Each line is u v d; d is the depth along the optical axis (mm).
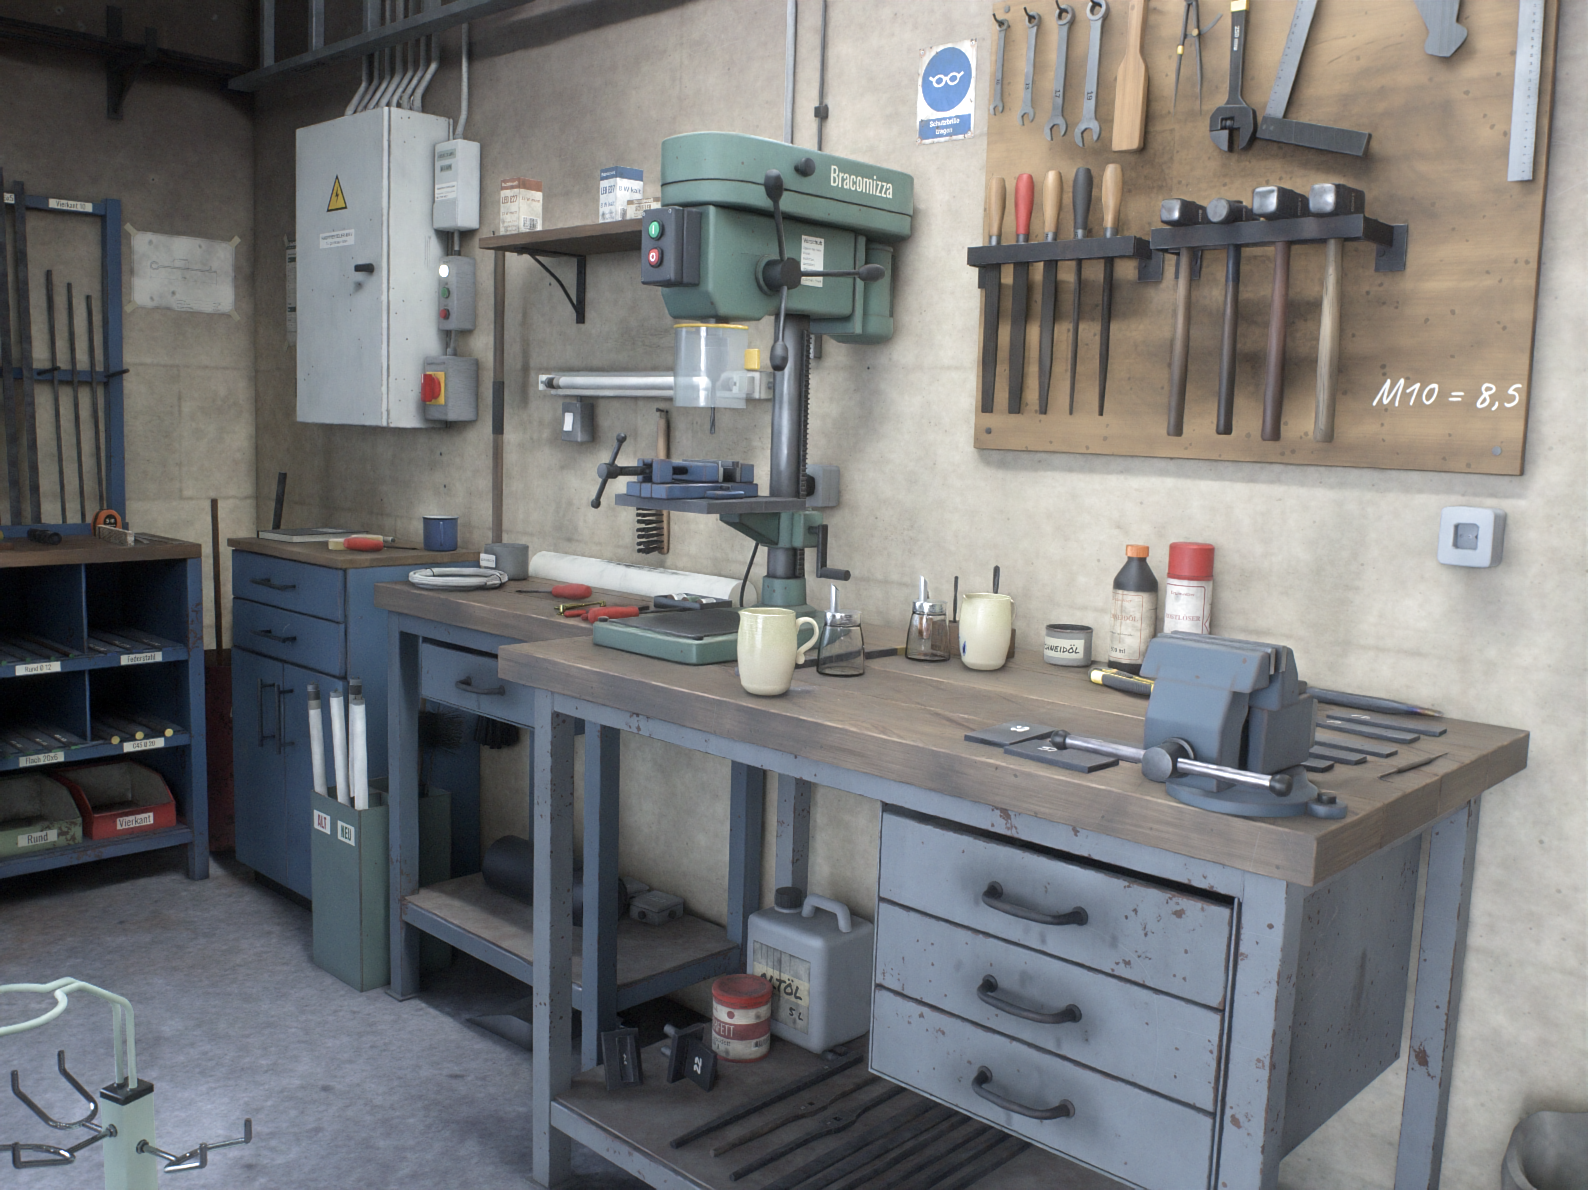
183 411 3937
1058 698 1841
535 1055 2183
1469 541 1744
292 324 3897
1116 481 2126
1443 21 1719
